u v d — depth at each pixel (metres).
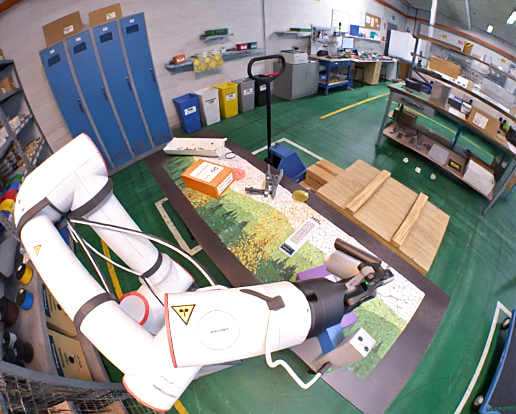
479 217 1.637
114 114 1.968
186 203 0.895
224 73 3.044
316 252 0.710
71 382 0.371
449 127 3.267
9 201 0.793
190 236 1.628
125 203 1.980
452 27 4.154
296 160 1.744
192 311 0.165
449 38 4.551
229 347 0.159
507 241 1.353
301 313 0.194
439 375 0.765
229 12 2.394
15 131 0.977
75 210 0.326
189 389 0.887
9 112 1.181
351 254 0.339
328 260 0.354
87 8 1.217
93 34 1.276
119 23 1.385
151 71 1.975
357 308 0.560
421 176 2.137
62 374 0.550
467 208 1.744
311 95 3.961
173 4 1.865
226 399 0.858
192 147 1.183
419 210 1.068
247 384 0.928
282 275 0.657
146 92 2.088
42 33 1.010
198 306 0.171
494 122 1.202
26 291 0.650
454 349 0.856
